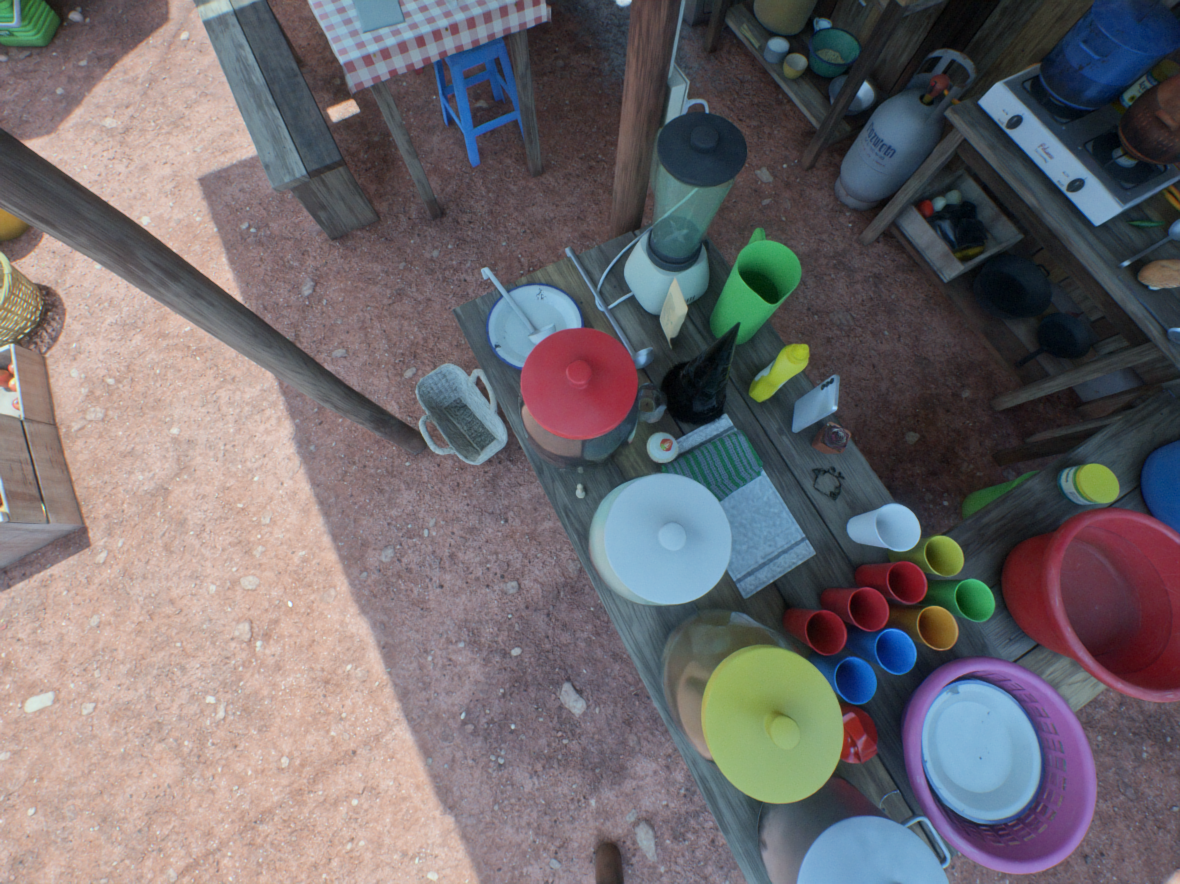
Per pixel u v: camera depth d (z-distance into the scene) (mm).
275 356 910
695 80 2271
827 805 655
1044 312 1821
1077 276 1391
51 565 1620
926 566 789
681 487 609
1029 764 743
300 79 1660
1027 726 755
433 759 1484
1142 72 1183
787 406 974
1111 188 1270
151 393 1792
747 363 999
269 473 1718
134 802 1434
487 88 2234
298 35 2311
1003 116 1389
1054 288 1988
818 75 2081
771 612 865
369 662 1556
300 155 1597
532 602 1617
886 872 583
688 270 914
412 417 1786
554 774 1479
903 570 815
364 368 1839
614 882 1257
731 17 2170
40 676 1524
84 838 1406
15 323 1762
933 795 754
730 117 2211
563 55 2302
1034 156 1365
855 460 945
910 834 605
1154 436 1225
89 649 1549
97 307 1890
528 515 1699
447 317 1904
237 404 1787
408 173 2091
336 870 1398
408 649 1568
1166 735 1533
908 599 778
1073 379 1524
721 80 2276
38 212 512
